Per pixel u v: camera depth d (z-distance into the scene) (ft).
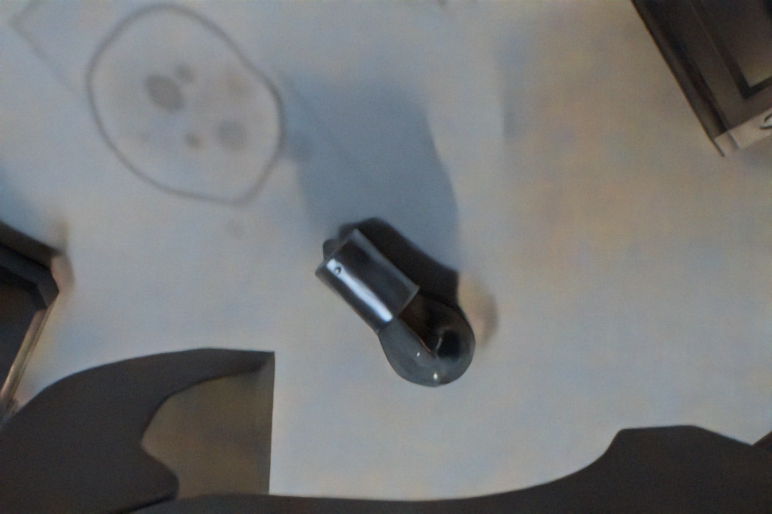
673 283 1.044
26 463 0.462
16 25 1.006
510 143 1.001
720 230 1.013
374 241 1.065
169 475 0.459
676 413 1.109
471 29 0.957
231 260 1.094
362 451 1.179
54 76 1.025
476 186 1.025
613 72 0.958
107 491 0.444
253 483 0.641
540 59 0.961
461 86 0.982
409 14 0.957
